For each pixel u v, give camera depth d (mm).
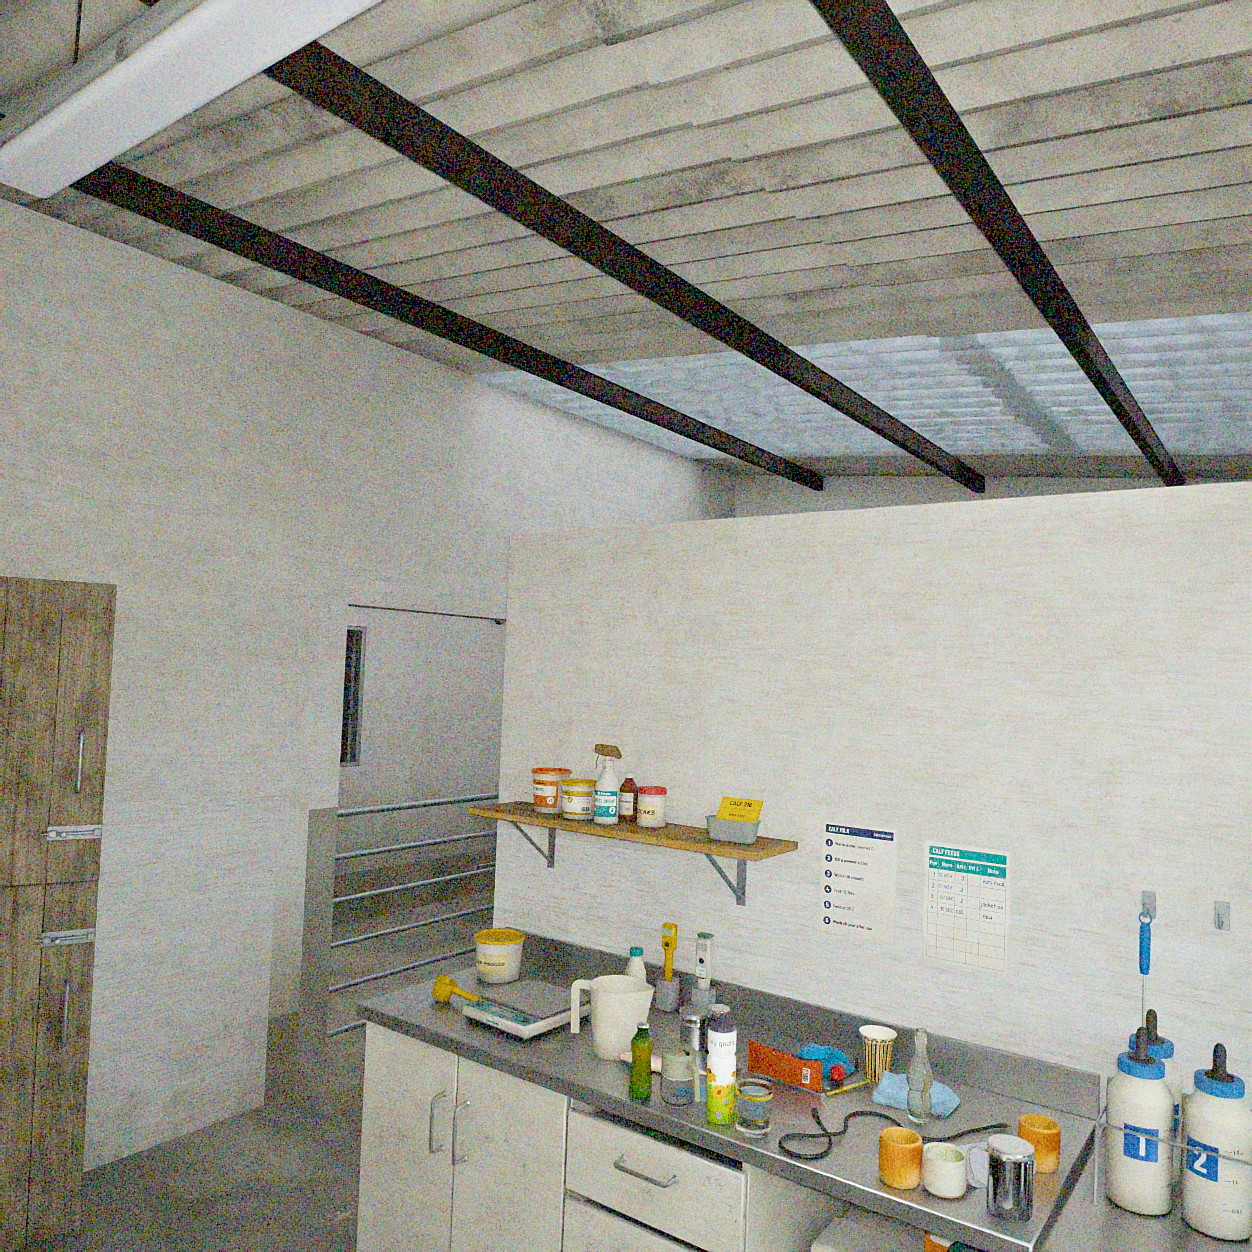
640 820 2754
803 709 2622
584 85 2133
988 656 2341
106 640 3006
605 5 1849
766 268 3065
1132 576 2164
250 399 3880
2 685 2856
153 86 1448
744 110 2116
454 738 7590
